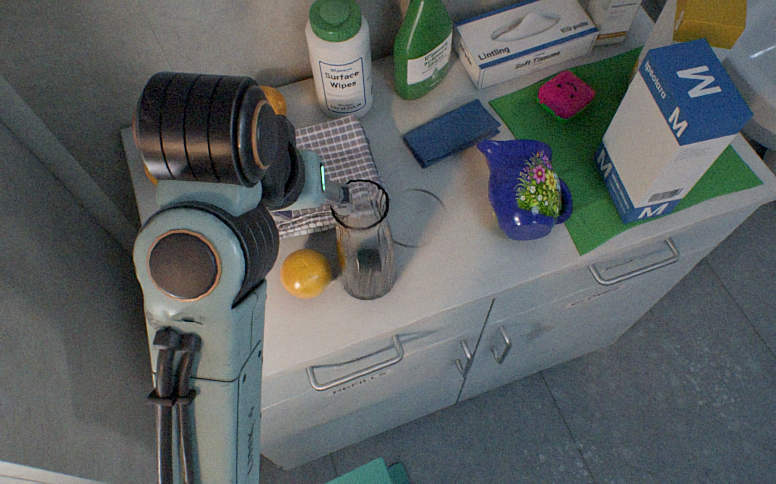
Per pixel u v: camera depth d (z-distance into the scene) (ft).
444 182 3.065
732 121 2.315
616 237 2.921
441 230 2.940
